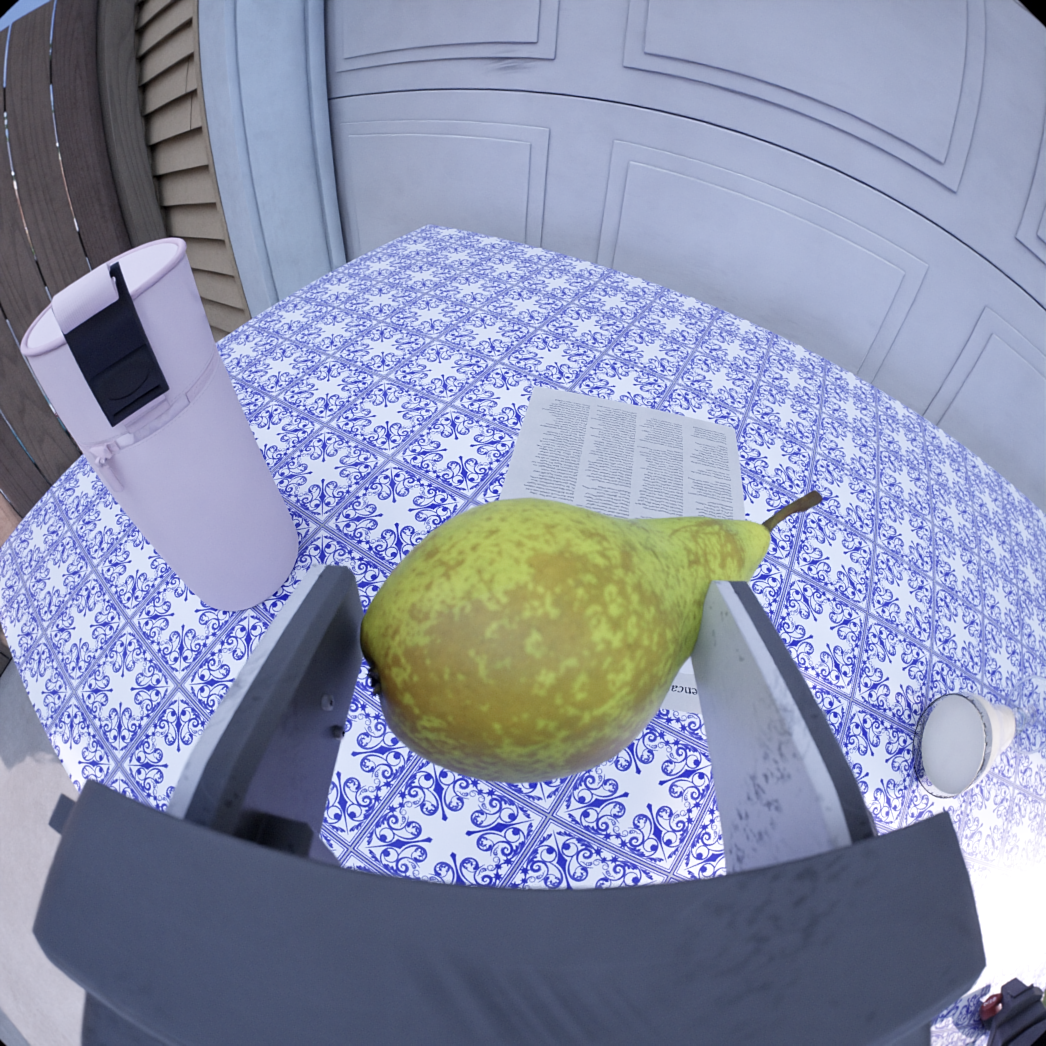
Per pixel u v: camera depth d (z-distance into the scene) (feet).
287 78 1.894
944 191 1.112
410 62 1.883
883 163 1.227
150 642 0.992
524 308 1.911
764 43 1.083
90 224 2.357
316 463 1.359
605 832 0.833
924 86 0.773
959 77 0.591
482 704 0.227
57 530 1.162
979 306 1.351
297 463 1.357
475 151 2.229
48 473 3.094
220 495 0.809
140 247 0.599
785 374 1.774
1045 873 0.502
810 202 1.590
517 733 0.230
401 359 1.666
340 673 0.271
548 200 2.314
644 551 0.284
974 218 1.087
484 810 0.854
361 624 0.282
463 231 2.460
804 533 1.289
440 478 1.340
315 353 1.691
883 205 1.376
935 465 1.544
